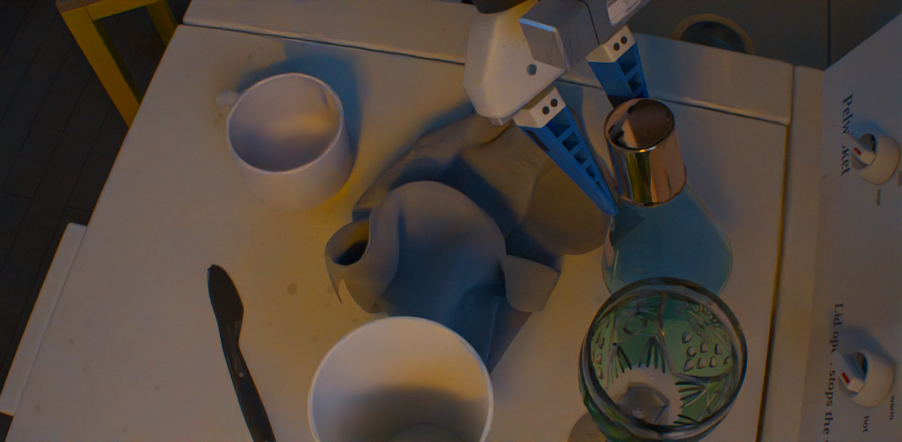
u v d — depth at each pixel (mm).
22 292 1696
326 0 779
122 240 686
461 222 604
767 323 628
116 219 694
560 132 499
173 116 733
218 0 788
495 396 617
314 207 688
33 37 1983
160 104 740
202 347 644
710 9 1228
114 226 692
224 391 629
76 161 1821
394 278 615
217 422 619
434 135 653
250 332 647
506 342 631
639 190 498
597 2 413
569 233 659
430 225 616
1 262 1728
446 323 621
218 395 628
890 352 531
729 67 726
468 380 489
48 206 1778
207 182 704
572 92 720
